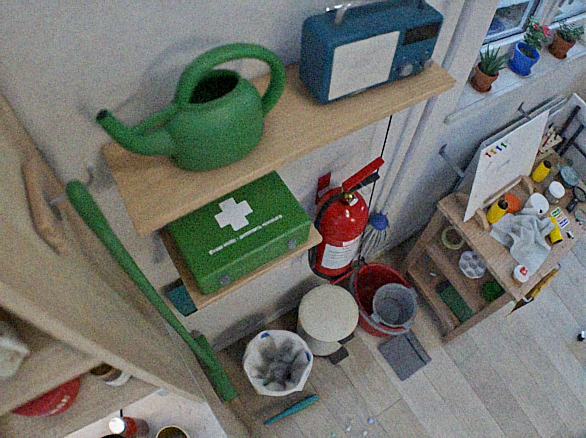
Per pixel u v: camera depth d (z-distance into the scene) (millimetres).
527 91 1581
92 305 462
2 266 249
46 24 401
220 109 522
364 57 604
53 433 595
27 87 450
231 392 1415
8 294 247
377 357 1957
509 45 1401
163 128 537
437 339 2006
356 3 536
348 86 645
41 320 298
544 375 1897
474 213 1489
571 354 1950
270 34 638
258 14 590
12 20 368
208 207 843
